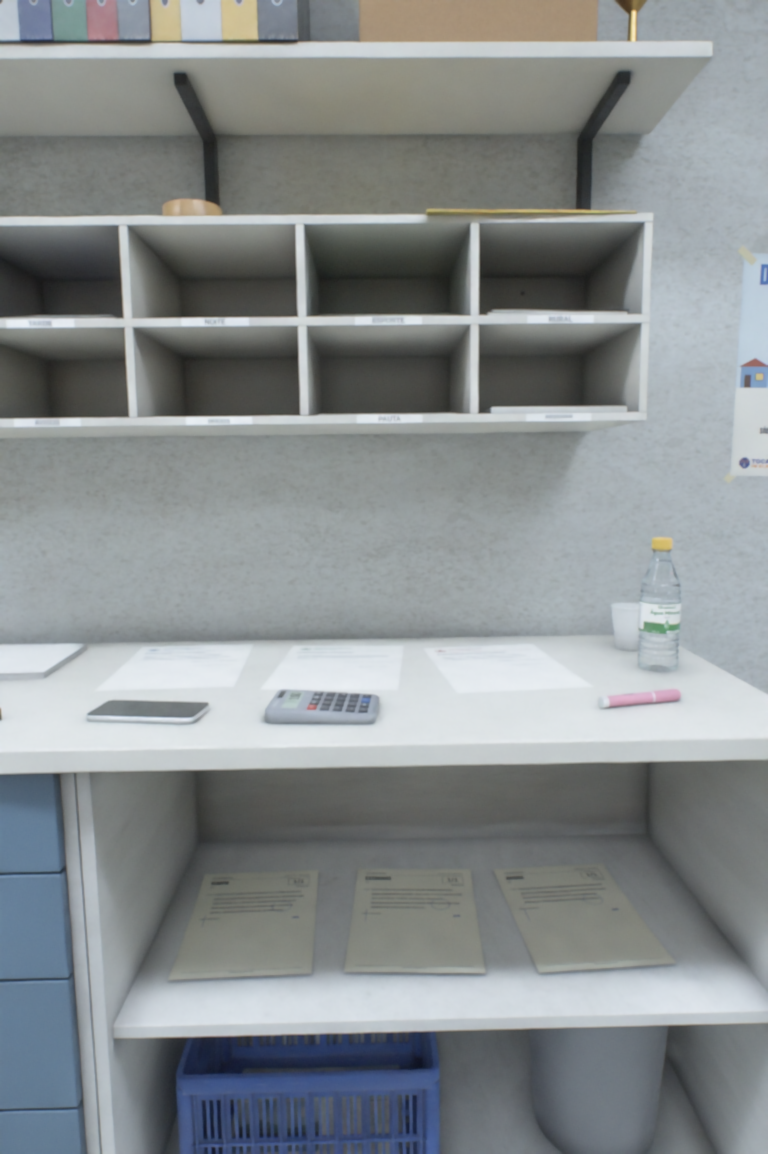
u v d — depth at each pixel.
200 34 1.115
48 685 1.192
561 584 1.523
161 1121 1.245
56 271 1.350
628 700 1.046
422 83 1.205
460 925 1.242
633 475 1.497
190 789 1.471
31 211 1.411
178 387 1.390
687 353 1.468
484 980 1.107
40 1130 0.999
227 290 1.425
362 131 1.370
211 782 1.520
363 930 1.231
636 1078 1.194
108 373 1.441
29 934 0.963
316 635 1.527
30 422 1.140
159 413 1.263
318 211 1.421
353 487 1.490
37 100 1.244
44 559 1.497
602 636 1.500
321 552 1.505
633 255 1.170
